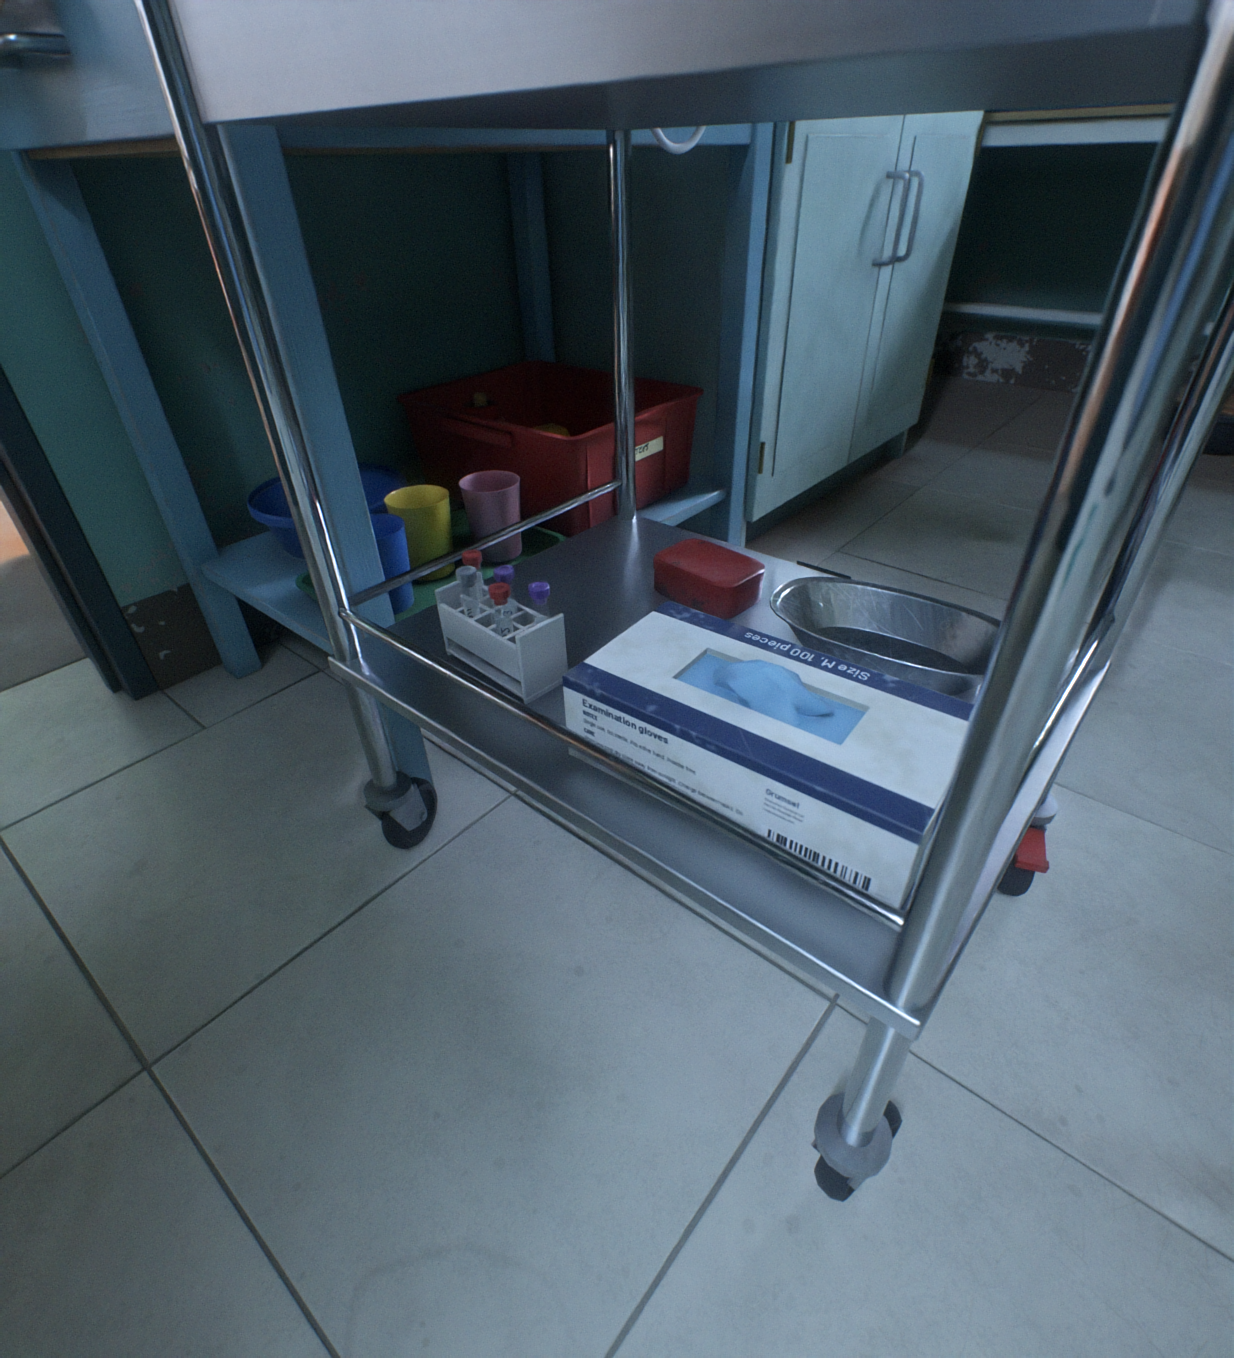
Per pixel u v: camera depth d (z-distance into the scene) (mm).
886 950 380
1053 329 2115
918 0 183
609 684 462
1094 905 696
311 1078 579
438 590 582
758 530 1376
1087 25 166
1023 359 2197
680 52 225
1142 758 862
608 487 799
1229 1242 480
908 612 612
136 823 810
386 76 304
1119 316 181
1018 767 259
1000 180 2035
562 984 641
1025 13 172
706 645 496
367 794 705
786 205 978
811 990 631
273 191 496
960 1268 472
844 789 381
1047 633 226
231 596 981
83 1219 504
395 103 308
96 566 900
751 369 1030
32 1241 495
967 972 642
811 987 637
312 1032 610
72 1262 485
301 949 676
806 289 1088
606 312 1225
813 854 409
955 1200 503
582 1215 500
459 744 531
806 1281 468
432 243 1083
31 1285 475
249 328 462
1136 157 1839
